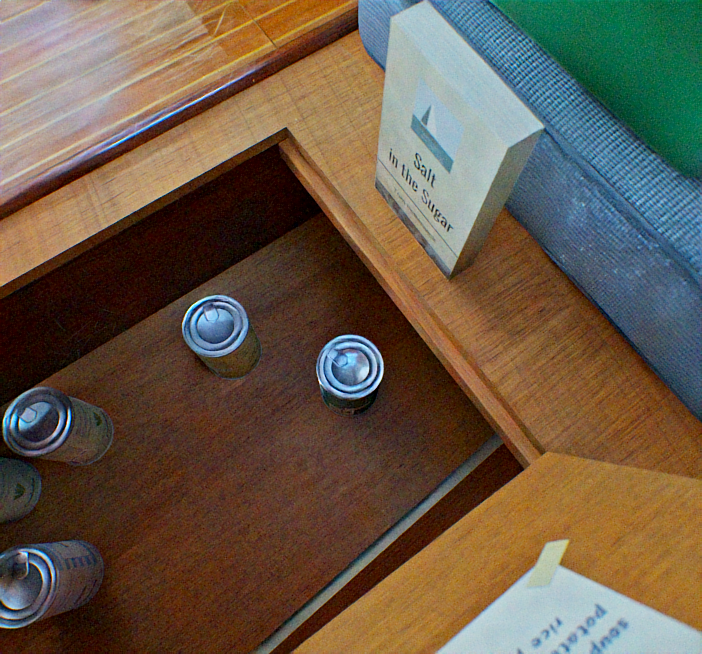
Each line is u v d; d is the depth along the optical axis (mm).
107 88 916
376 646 308
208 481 677
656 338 398
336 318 748
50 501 666
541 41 385
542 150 394
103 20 963
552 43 378
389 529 675
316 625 615
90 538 654
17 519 656
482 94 305
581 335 449
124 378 717
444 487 687
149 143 503
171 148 501
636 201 364
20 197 472
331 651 334
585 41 355
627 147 371
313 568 647
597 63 358
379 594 364
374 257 486
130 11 971
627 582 233
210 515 664
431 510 665
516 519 344
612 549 259
